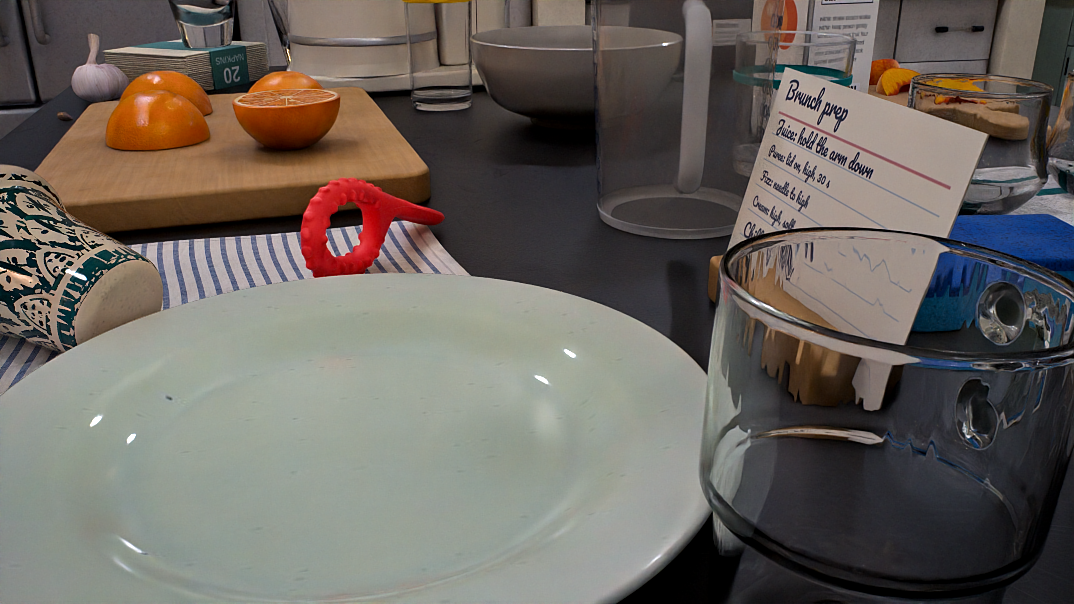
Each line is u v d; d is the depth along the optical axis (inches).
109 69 36.37
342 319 14.76
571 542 9.25
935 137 12.10
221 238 20.29
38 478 10.23
